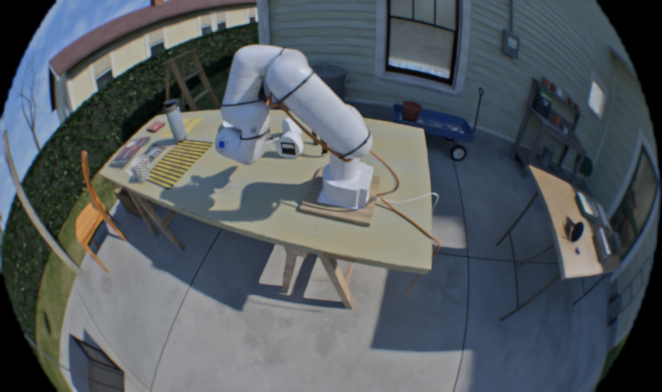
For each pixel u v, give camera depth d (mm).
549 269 1094
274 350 996
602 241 355
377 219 677
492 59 1581
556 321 709
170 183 809
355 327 1101
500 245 1381
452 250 1410
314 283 1305
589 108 927
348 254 599
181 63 3677
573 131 1372
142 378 597
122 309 960
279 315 1155
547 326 731
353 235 641
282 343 1030
